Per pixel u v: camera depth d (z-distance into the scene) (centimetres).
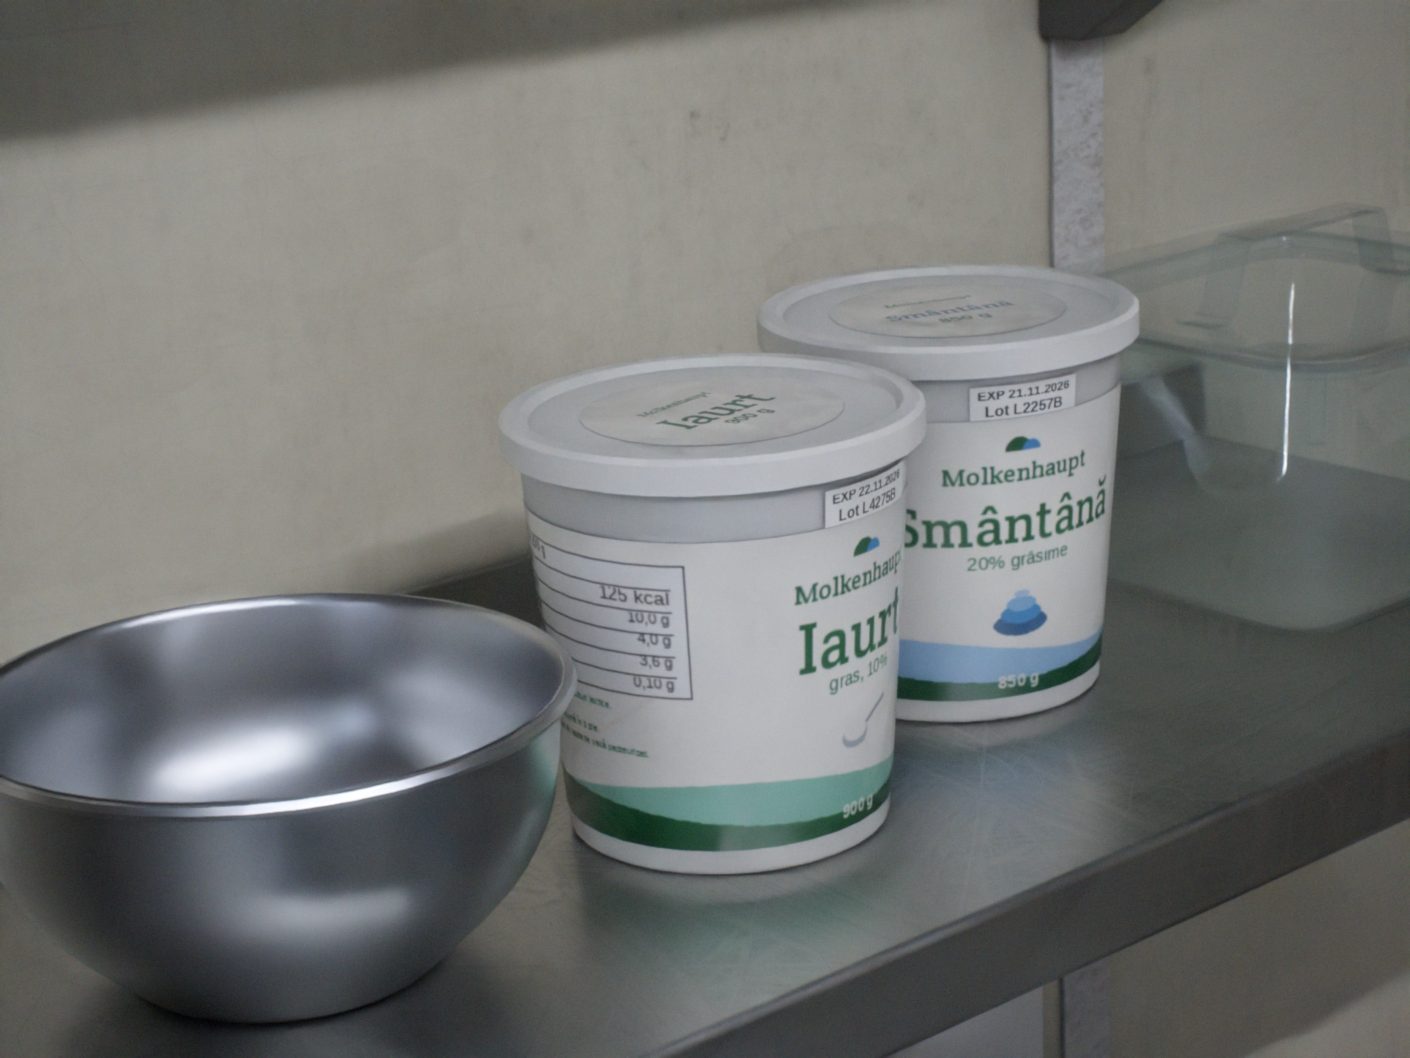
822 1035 78.1
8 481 90.4
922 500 92.1
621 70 102.4
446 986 78.5
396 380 98.8
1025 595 93.4
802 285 98.8
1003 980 82.3
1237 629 101.9
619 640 82.5
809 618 82.1
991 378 90.5
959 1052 123.3
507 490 102.7
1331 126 127.5
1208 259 124.0
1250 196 125.0
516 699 82.7
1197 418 124.6
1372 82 128.7
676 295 105.9
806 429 82.7
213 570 95.7
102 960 74.6
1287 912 136.2
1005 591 93.2
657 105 103.7
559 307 102.6
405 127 97.2
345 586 99.1
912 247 112.9
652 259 104.9
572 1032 75.6
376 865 72.6
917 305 96.2
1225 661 99.0
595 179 102.6
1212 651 100.0
